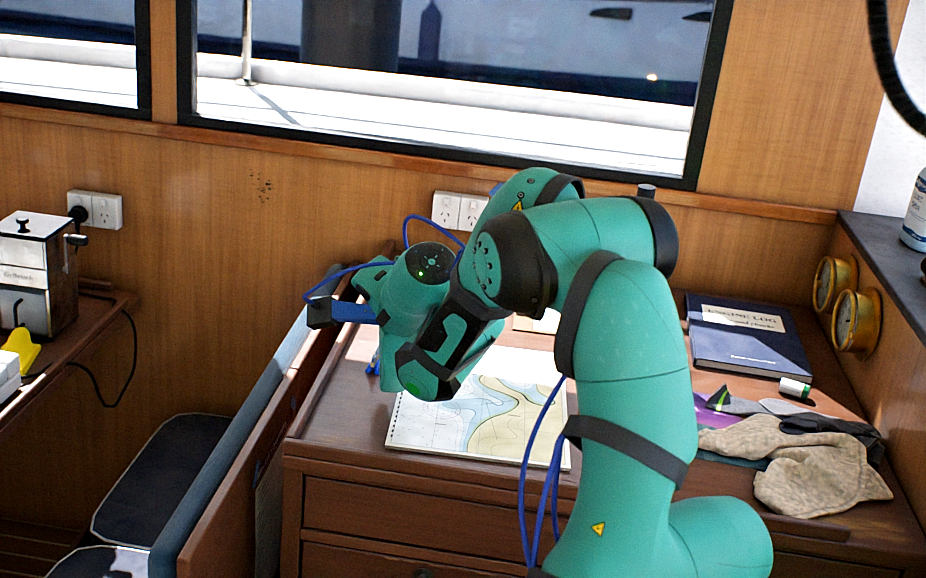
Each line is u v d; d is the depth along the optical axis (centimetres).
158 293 230.1
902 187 198.2
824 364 184.9
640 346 90.5
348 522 146.3
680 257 209.9
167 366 237.4
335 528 147.0
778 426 157.2
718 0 189.0
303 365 176.1
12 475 256.3
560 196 108.0
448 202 208.4
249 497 151.1
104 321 210.1
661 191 203.6
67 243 200.0
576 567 88.5
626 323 90.8
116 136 216.6
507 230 97.6
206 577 134.0
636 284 91.5
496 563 145.4
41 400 186.0
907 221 184.4
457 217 210.0
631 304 91.1
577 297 93.2
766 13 189.2
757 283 209.9
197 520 134.6
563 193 108.5
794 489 142.6
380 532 146.2
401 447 145.2
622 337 90.8
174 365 237.0
